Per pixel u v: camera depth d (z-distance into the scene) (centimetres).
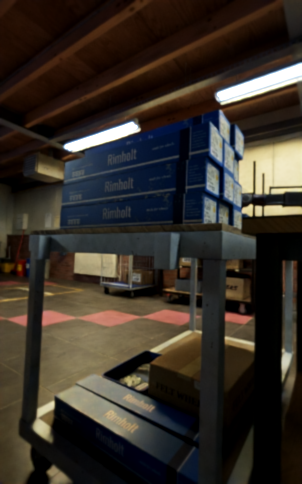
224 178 60.5
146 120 415.8
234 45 261.3
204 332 46.6
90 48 271.5
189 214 54.7
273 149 371.4
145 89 336.7
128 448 61.7
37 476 80.6
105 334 220.1
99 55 280.8
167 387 80.0
